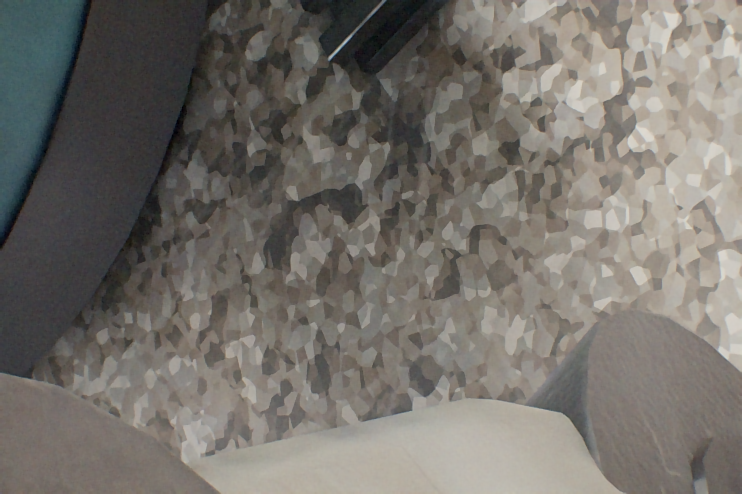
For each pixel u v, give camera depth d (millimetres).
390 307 199
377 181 200
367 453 61
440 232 196
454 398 195
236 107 209
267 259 206
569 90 190
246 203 208
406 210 198
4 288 197
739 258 181
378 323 200
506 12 193
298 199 205
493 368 193
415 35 198
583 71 189
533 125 192
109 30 191
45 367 221
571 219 189
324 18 204
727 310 181
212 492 51
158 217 214
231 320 209
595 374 74
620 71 187
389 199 199
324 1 193
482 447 66
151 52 199
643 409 75
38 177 190
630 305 186
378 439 64
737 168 181
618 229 187
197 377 211
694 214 183
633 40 186
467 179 195
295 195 205
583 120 189
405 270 198
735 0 181
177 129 213
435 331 196
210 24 211
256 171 207
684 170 184
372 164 200
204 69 211
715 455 77
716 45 182
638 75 186
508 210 193
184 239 212
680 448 76
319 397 203
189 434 211
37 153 190
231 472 57
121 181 203
